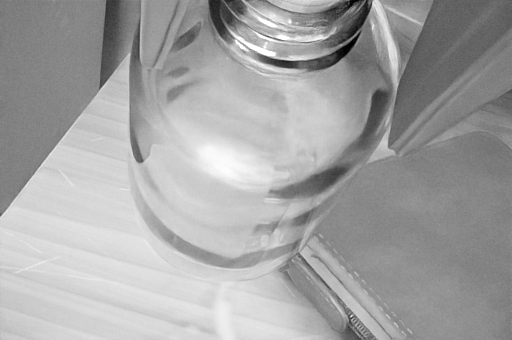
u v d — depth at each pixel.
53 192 0.310
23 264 0.283
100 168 0.323
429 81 0.126
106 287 0.281
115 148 0.332
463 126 0.377
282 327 0.280
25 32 0.574
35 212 0.301
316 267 0.287
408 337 0.265
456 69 0.118
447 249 0.296
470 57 0.116
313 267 0.287
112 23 0.754
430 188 0.319
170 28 0.121
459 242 0.299
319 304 0.279
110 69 0.779
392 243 0.294
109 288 0.281
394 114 0.137
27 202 0.304
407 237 0.297
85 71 0.702
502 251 0.299
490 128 0.379
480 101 0.119
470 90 0.118
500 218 0.311
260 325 0.279
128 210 0.309
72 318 0.270
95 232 0.298
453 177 0.325
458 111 0.122
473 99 0.119
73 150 0.328
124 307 0.276
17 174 0.629
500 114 0.388
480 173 0.329
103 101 0.352
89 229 0.299
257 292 0.289
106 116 0.346
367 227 0.299
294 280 0.288
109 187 0.316
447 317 0.273
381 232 0.298
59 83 0.657
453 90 0.119
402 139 0.131
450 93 0.120
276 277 0.296
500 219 0.311
